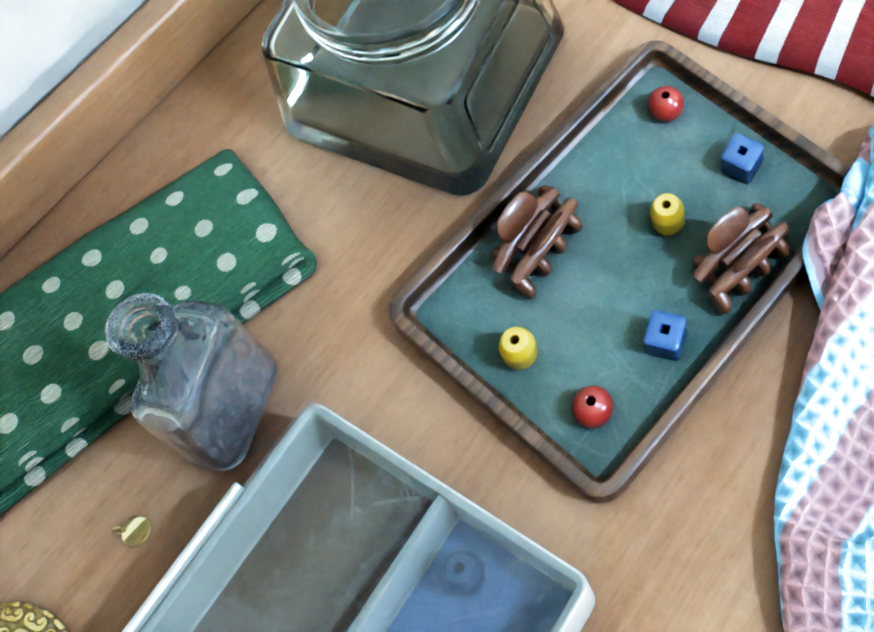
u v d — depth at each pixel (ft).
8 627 1.667
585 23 2.181
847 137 2.044
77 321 1.870
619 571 1.700
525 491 1.761
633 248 1.931
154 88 2.090
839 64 2.083
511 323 1.873
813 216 1.876
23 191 1.944
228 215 1.948
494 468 1.779
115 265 1.913
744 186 1.982
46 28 1.973
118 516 1.761
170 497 1.772
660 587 1.688
